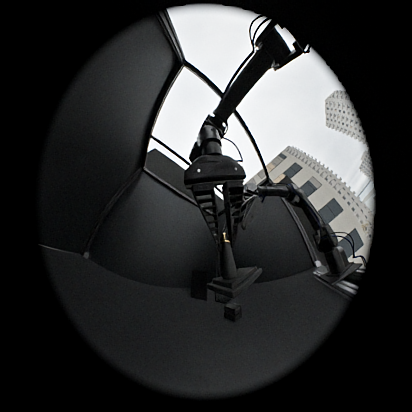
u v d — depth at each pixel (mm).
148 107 300
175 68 171
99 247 217
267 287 307
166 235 703
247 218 142
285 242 442
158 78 169
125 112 176
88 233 166
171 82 246
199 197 1560
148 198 726
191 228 972
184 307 220
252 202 184
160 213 764
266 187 311
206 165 131
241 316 136
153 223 659
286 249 409
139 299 161
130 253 389
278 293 181
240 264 719
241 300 263
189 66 174
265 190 311
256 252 644
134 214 547
